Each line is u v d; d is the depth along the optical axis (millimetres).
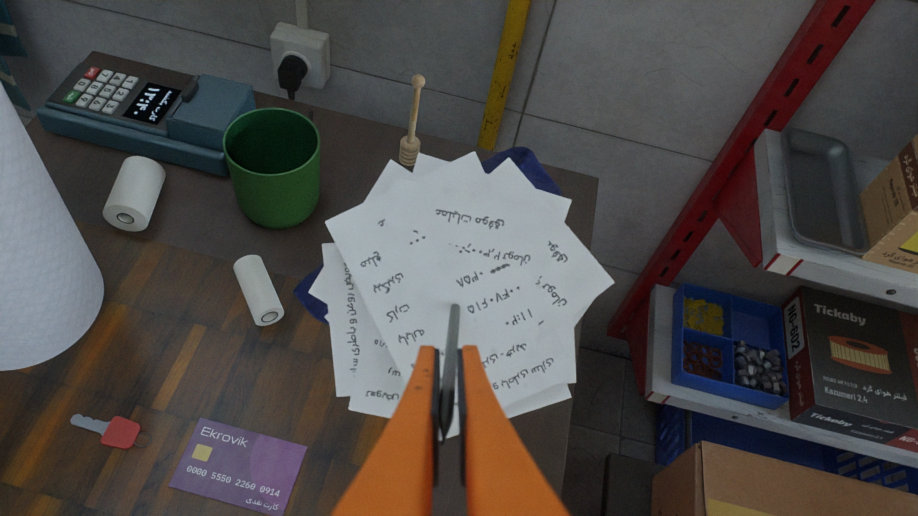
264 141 608
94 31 998
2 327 463
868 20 732
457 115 975
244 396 521
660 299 1123
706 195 956
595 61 853
